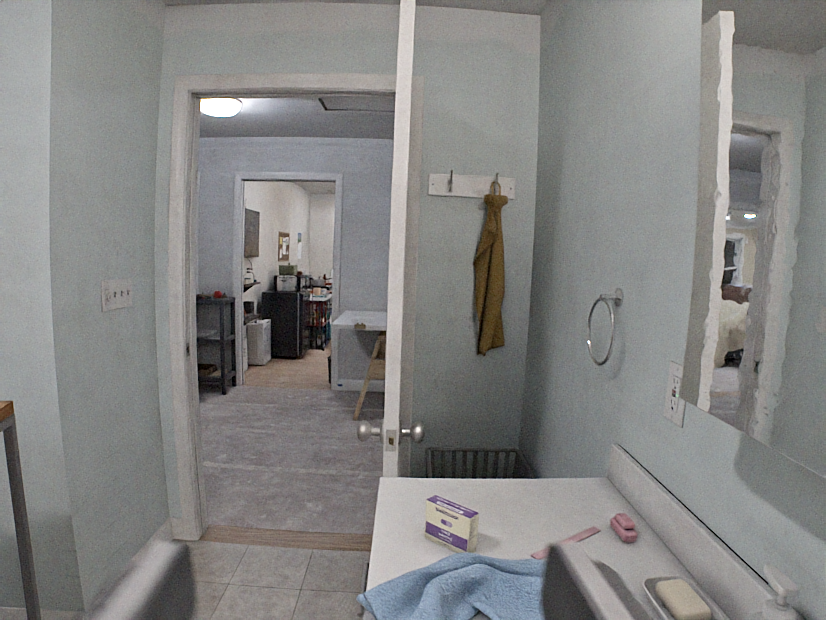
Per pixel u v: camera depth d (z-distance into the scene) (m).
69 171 1.395
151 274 1.982
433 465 2.040
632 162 1.111
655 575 0.761
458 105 1.973
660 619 0.654
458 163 2.003
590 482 1.127
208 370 4.507
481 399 2.132
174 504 2.145
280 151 4.570
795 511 0.569
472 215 2.032
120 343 1.756
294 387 4.885
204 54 1.902
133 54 1.679
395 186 1.106
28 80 1.267
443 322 2.083
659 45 0.956
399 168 1.101
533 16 1.933
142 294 1.913
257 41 1.905
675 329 0.913
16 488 1.109
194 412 2.132
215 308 4.734
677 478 0.868
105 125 1.560
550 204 1.808
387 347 1.151
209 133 4.257
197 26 1.884
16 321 1.355
